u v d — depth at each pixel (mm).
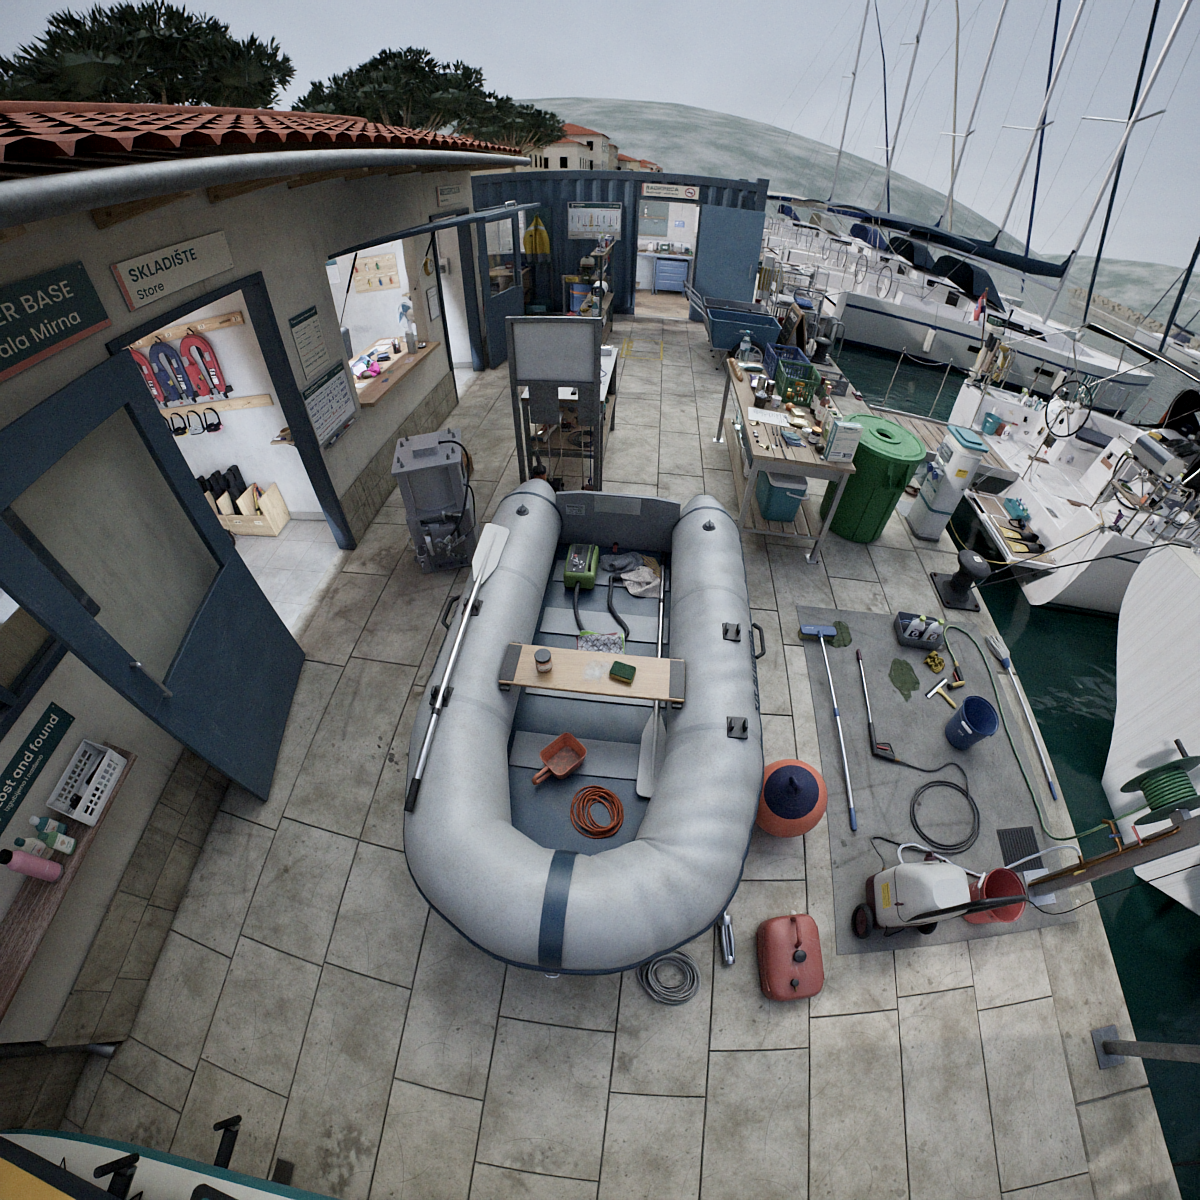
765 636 2972
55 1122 917
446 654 1979
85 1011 1085
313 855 1982
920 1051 1387
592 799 1910
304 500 3564
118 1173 532
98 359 1205
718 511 2611
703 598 2198
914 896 1499
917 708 2597
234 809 2080
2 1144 459
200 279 1562
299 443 2732
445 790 1528
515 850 1395
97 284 1109
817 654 2875
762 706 2638
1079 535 3698
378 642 2881
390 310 5260
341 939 1732
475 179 5949
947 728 2455
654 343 6543
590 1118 1310
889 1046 1424
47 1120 893
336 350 2799
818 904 1901
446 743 1666
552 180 5952
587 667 1964
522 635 2156
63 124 843
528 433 3529
